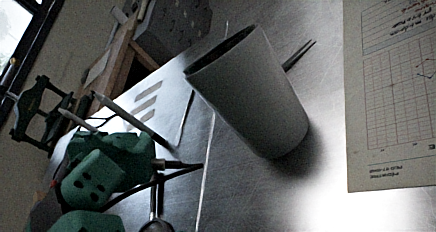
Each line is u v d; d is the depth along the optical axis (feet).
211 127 1.352
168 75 1.934
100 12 7.444
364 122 0.821
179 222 1.245
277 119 0.832
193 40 7.007
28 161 5.524
